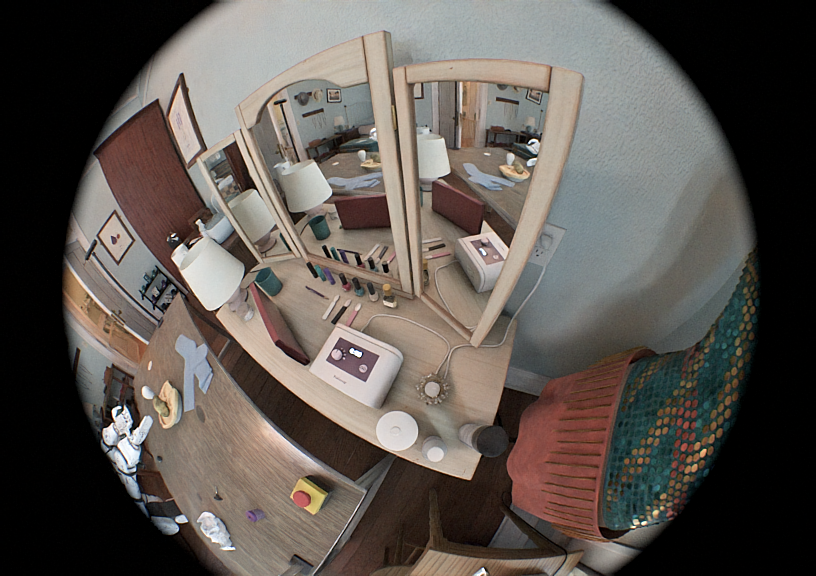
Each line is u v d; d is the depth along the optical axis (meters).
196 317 1.562
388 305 0.607
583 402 0.279
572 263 0.370
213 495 0.186
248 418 0.383
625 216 0.227
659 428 0.085
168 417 0.280
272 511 0.222
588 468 0.160
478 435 0.247
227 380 0.446
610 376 0.256
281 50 0.171
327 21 0.122
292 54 0.185
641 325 0.355
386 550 0.474
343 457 0.900
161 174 0.520
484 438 0.241
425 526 0.615
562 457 0.237
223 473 0.255
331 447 0.936
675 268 0.196
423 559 0.190
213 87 0.225
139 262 0.969
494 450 0.227
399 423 0.347
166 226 0.724
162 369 0.426
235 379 1.171
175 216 0.778
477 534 0.539
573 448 0.226
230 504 0.190
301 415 1.051
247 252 0.803
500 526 0.546
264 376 1.205
